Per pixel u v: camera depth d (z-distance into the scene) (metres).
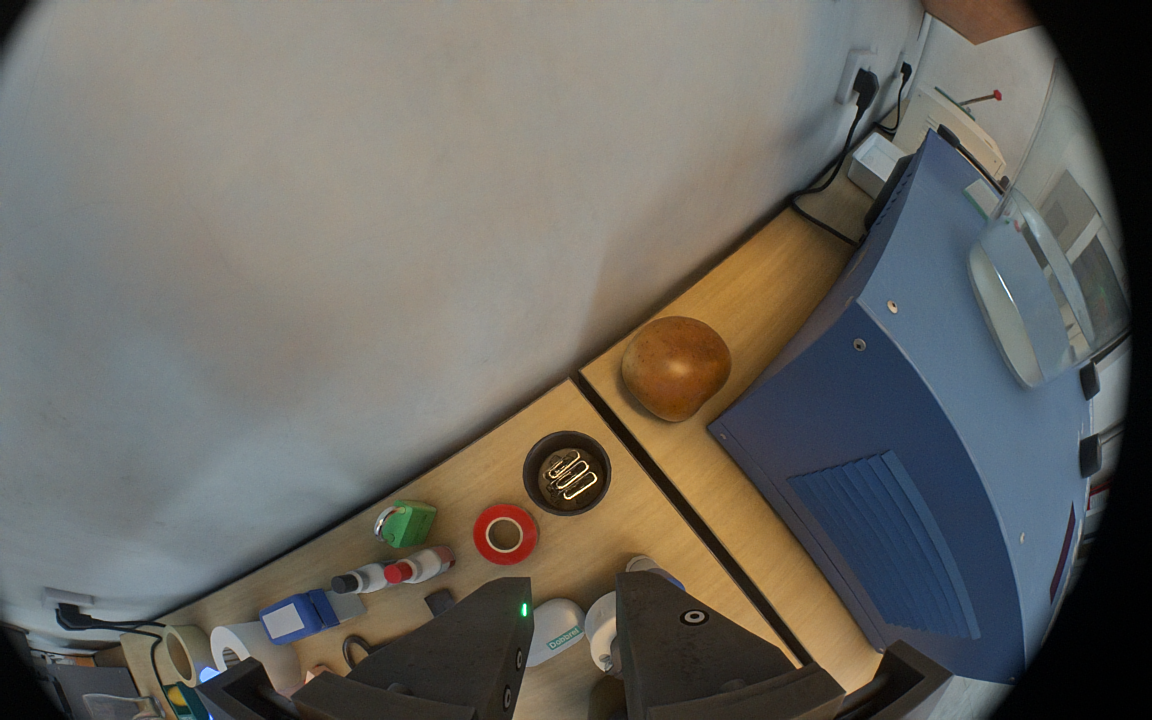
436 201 0.124
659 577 0.092
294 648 0.208
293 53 0.056
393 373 0.185
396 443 0.248
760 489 0.227
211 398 0.114
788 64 0.163
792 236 0.352
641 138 0.157
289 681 0.172
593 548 0.243
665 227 0.243
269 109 0.064
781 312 0.309
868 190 0.363
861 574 0.126
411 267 0.140
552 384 0.346
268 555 0.271
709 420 0.275
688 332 0.248
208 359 0.102
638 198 0.196
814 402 0.134
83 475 0.066
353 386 0.172
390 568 0.186
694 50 0.123
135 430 0.088
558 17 0.087
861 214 0.353
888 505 0.097
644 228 0.226
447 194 0.124
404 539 0.229
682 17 0.104
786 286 0.322
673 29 0.108
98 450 0.072
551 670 0.192
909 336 0.078
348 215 0.106
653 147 0.167
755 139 0.221
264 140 0.069
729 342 0.306
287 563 0.259
